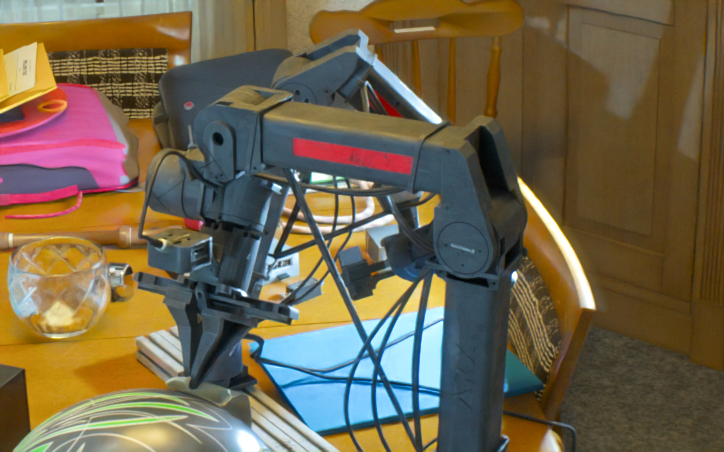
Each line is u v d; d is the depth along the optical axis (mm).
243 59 2900
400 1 3296
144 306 2363
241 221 1631
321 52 1964
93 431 1542
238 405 1663
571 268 2118
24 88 2755
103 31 3270
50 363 2227
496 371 1554
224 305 1629
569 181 3749
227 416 1577
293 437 1948
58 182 2717
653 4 3447
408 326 2227
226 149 1605
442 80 3940
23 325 2335
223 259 1627
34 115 2785
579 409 3464
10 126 2752
